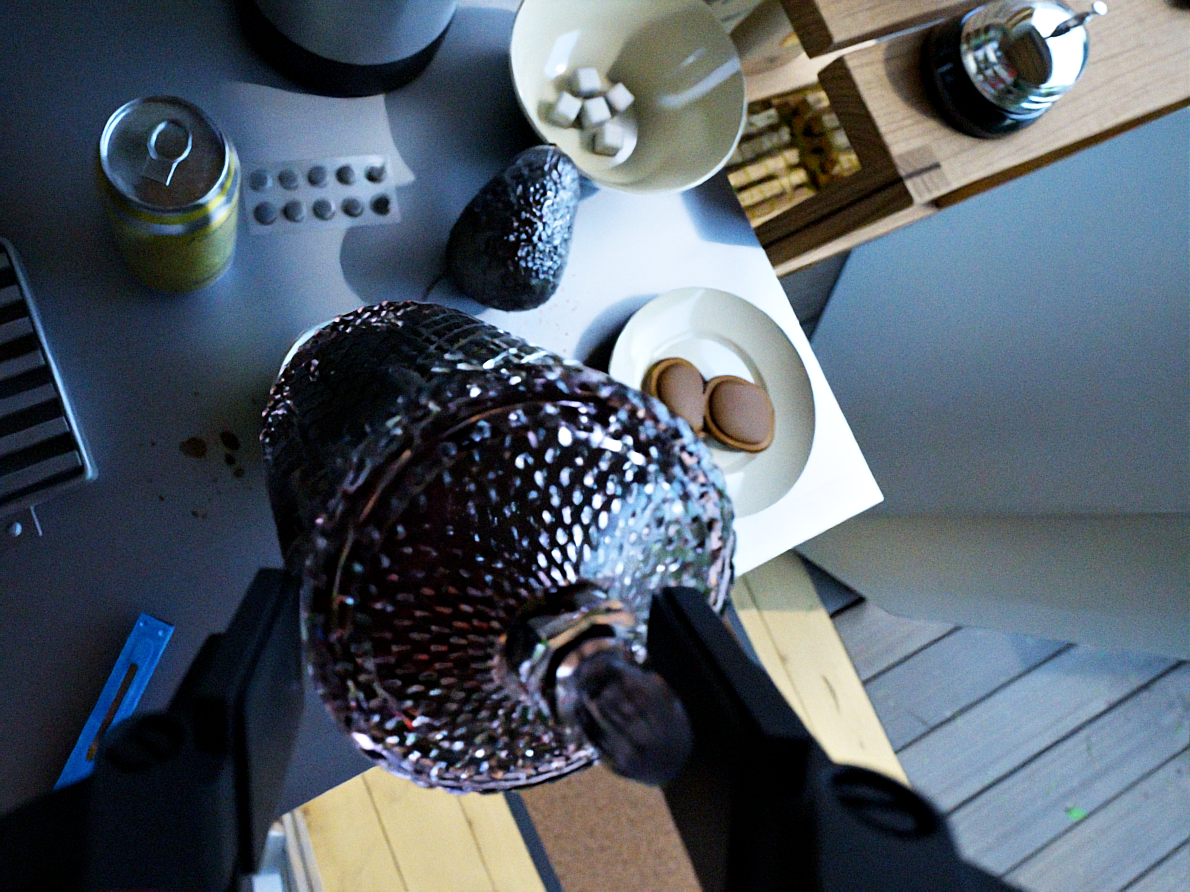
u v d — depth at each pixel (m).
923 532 1.089
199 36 0.440
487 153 0.464
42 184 0.405
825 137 0.804
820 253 0.898
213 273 0.381
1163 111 0.735
